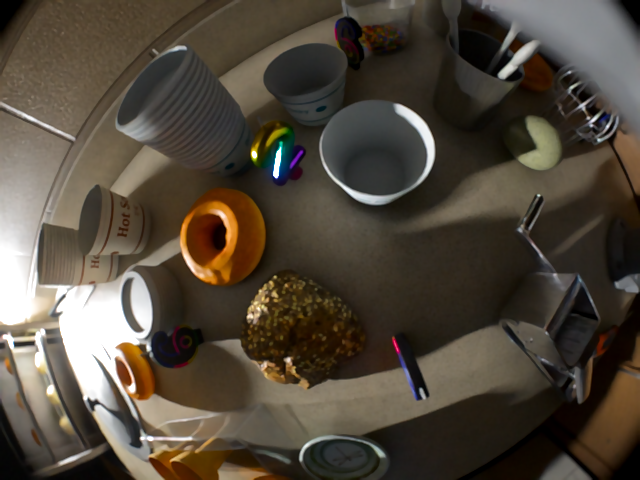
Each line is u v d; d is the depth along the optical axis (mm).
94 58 121
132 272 201
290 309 165
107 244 190
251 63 266
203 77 117
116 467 388
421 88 207
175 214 249
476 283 171
